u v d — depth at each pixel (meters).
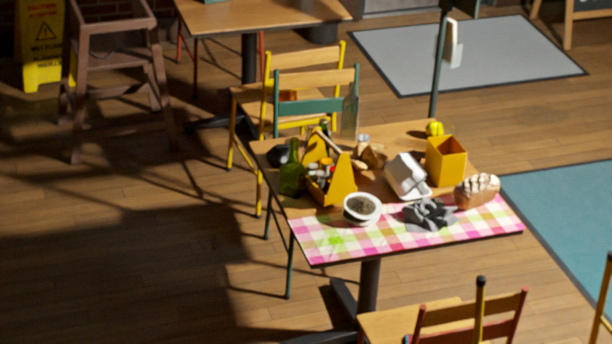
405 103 5.878
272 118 4.774
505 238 4.888
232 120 5.069
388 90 5.991
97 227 4.815
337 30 6.452
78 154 5.203
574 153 5.527
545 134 5.672
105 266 4.588
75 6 5.031
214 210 4.964
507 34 6.639
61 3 5.712
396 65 6.229
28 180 5.096
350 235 3.591
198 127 5.488
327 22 4.976
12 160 5.232
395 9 6.835
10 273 4.520
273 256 4.699
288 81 4.380
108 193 5.038
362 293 4.108
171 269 4.592
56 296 4.412
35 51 5.733
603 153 5.540
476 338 2.779
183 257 4.664
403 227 3.642
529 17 6.844
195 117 5.651
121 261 4.621
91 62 5.045
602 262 4.761
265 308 4.410
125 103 5.738
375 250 3.529
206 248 4.724
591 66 6.348
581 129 5.733
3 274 4.513
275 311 4.397
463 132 5.650
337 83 4.442
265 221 4.737
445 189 3.847
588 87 6.129
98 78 5.951
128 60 5.079
